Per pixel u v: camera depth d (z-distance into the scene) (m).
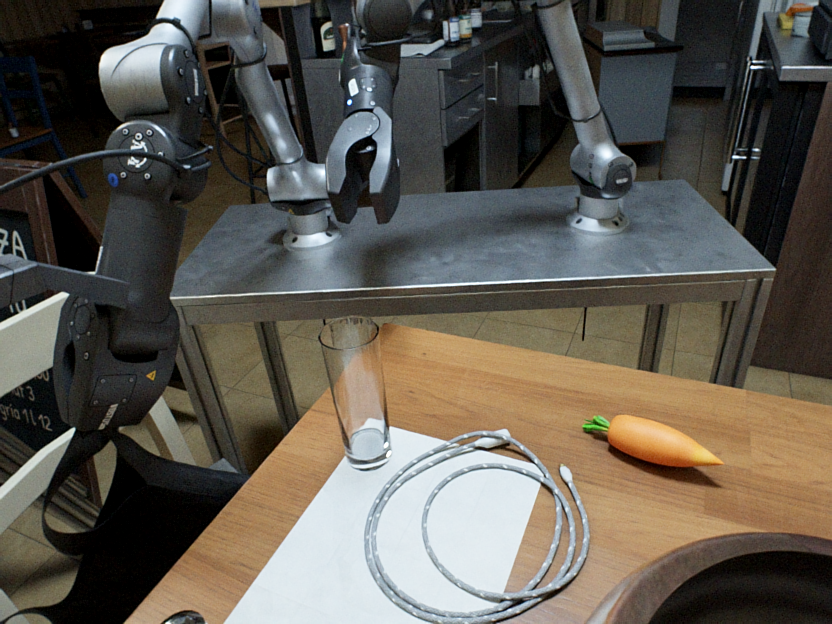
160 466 0.594
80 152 4.749
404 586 0.510
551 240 0.993
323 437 0.676
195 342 0.975
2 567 1.429
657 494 0.573
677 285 0.881
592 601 0.486
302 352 2.115
